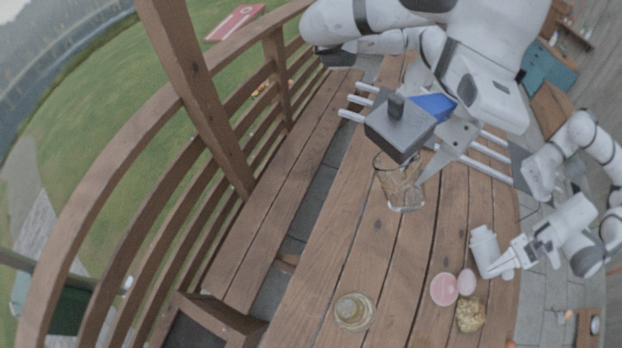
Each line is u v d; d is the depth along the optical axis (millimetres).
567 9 1384
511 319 644
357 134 810
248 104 2021
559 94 1717
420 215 636
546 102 1872
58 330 380
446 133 226
